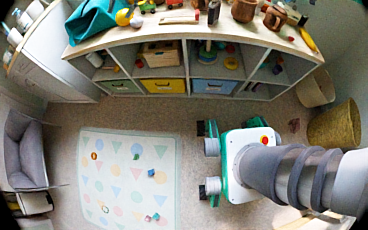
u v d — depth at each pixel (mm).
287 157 200
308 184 112
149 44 551
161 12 400
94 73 680
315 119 725
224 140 477
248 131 462
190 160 810
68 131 904
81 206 659
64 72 495
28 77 345
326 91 714
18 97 480
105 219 641
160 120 904
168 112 920
